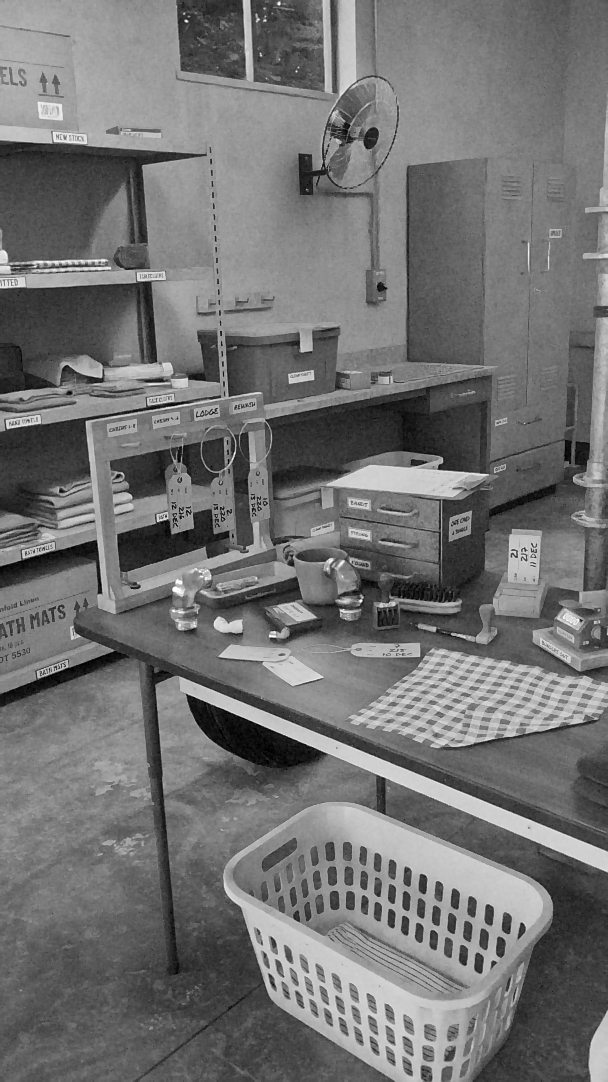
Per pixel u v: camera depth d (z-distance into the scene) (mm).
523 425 5307
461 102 5216
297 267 4510
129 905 2190
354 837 2063
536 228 5066
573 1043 1765
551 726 1382
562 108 5973
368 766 1407
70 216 3593
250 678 1595
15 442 3582
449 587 1859
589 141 5939
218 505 2040
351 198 4703
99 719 3096
